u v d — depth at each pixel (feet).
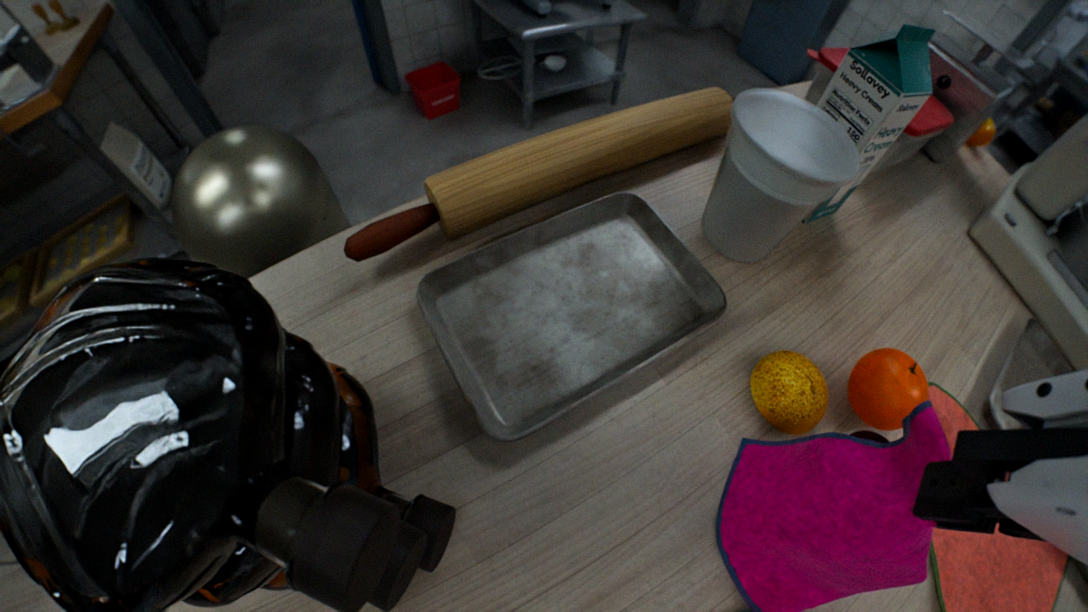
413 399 1.017
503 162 1.144
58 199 3.629
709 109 1.404
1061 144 1.213
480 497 0.923
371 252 1.086
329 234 2.807
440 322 1.084
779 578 0.851
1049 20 3.312
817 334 1.207
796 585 0.838
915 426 0.629
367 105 5.995
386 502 0.458
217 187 1.994
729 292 1.249
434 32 5.598
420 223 1.129
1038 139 7.467
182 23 5.755
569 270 1.231
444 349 1.001
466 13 5.600
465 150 5.558
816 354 1.173
